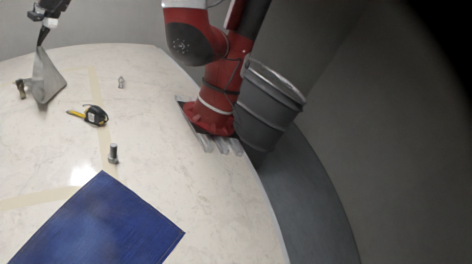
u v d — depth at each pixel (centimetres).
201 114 58.9
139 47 92.6
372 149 76.7
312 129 163.4
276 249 53.8
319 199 150.4
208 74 44.9
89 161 59.6
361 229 126.6
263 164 154.4
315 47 64.6
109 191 56.6
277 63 113.0
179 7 19.4
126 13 91.8
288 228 136.8
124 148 61.3
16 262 51.2
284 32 68.8
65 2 29.4
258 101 86.8
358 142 93.6
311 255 131.2
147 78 76.3
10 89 74.5
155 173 58.9
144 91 72.0
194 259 52.3
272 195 144.7
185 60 33.4
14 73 80.9
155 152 61.2
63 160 59.7
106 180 57.6
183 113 67.5
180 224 54.7
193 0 16.4
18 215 54.7
